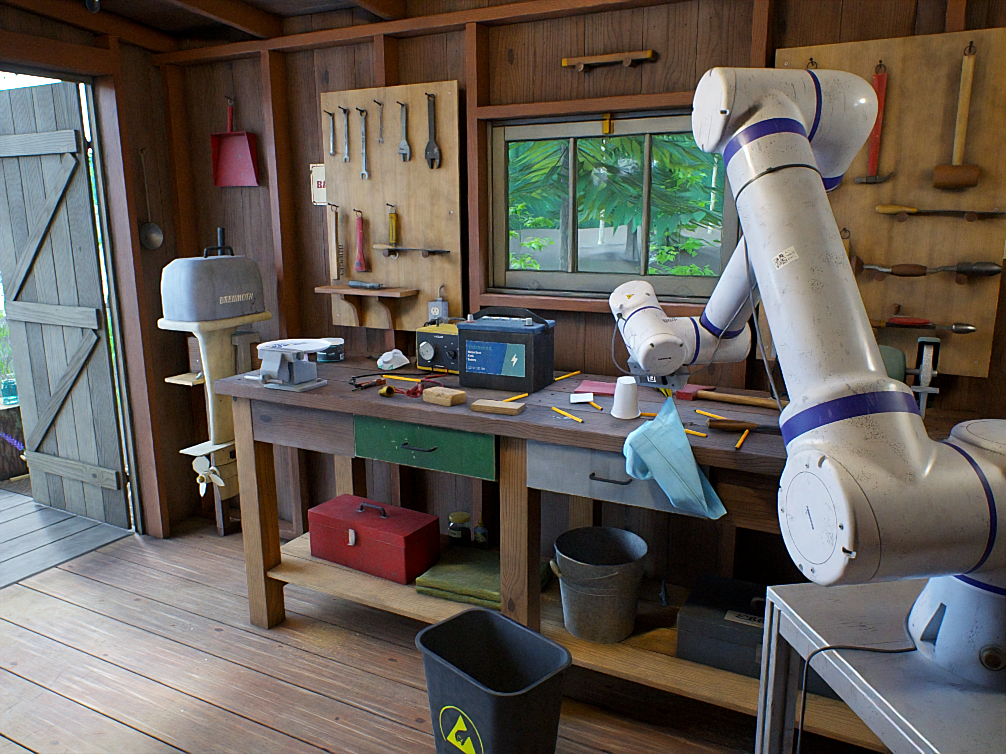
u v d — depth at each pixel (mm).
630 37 2440
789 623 1096
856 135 1148
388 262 2917
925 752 819
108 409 3454
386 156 2830
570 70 2551
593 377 2572
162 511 3474
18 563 3266
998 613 906
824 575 874
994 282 2023
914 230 2086
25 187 3438
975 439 911
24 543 3462
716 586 2300
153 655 2585
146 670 2501
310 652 2600
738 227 2382
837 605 1096
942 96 1998
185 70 3350
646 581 2608
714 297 1531
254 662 2541
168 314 2936
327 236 3160
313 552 2809
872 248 2142
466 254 2870
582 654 2185
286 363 2384
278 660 2551
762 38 2182
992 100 1951
